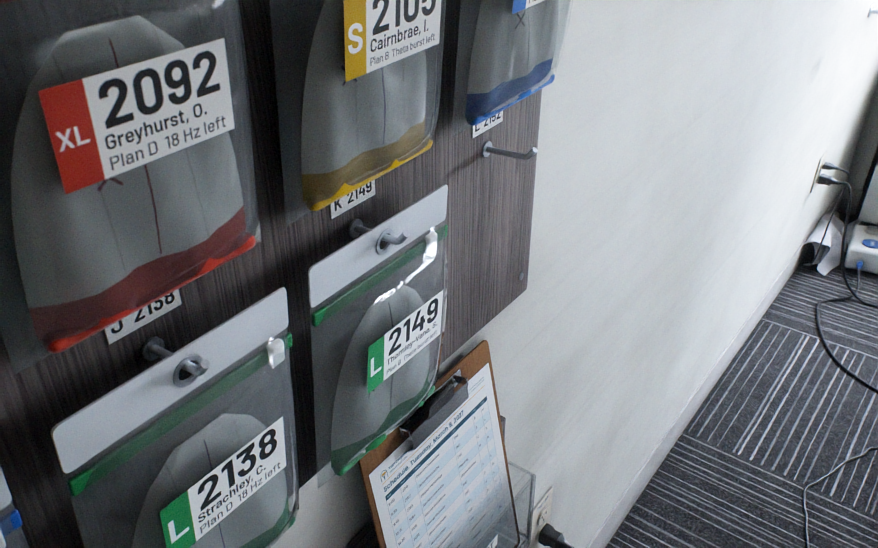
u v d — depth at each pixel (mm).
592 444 1468
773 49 1575
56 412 470
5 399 441
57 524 499
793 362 2334
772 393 2221
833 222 2881
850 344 2405
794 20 1628
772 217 2145
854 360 2343
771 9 1469
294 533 748
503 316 971
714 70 1323
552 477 1337
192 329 533
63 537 506
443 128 699
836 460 2017
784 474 1976
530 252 974
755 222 1992
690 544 1801
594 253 1156
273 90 523
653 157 1225
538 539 1353
